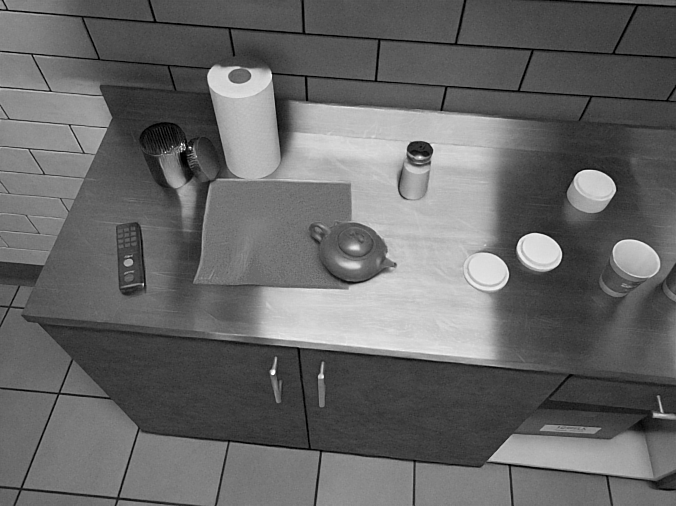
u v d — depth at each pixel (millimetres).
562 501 1727
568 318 1064
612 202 1221
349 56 1158
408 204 1213
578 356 1022
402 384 1190
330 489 1737
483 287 1089
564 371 1026
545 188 1241
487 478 1761
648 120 1221
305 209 1201
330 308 1070
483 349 1027
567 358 1019
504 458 1680
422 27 1087
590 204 1184
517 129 1254
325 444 1646
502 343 1034
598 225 1186
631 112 1207
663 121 1219
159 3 1102
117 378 1338
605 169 1274
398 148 1304
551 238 1166
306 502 1716
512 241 1161
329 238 1075
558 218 1195
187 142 1193
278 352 1114
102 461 1778
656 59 1098
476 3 1036
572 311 1072
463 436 1448
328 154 1292
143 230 1167
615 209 1210
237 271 1105
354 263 1046
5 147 1510
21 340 2003
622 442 1711
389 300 1081
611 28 1053
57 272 1109
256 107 1087
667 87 1148
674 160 1287
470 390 1180
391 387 1211
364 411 1363
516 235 1170
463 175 1260
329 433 1548
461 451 1563
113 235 1159
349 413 1387
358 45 1134
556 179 1256
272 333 1040
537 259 1117
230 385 1302
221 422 1562
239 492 1730
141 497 1721
